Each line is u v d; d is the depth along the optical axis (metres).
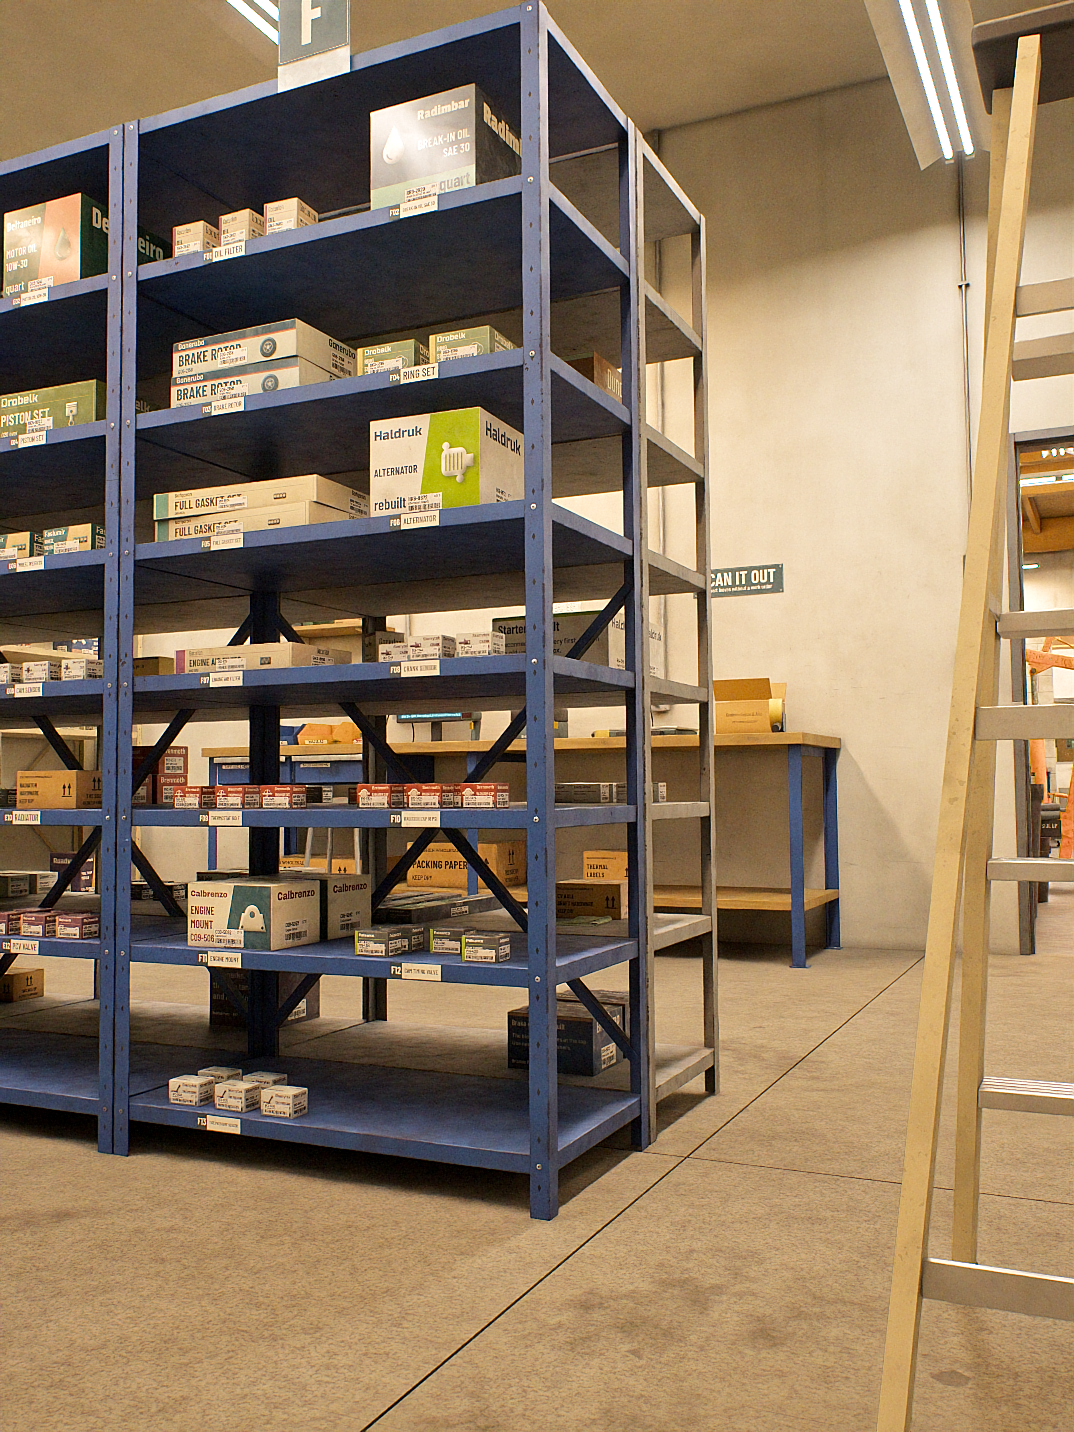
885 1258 1.856
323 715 3.279
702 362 2.937
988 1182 2.206
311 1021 3.247
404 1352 1.560
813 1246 1.907
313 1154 2.410
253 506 2.393
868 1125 2.581
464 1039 2.997
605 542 2.352
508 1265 1.842
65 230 2.636
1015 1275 0.983
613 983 4.473
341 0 2.318
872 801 5.410
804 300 5.646
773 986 4.376
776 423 5.673
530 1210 2.044
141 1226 2.020
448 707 2.997
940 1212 2.053
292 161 2.638
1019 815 5.150
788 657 5.597
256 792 2.399
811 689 5.546
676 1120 2.632
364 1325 1.640
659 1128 2.572
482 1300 1.717
